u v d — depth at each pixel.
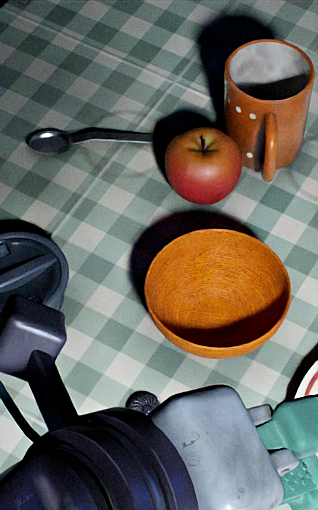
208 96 1.264
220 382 1.073
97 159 1.215
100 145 1.226
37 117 1.247
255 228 1.168
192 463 0.432
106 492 0.462
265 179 1.157
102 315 1.112
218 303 1.110
